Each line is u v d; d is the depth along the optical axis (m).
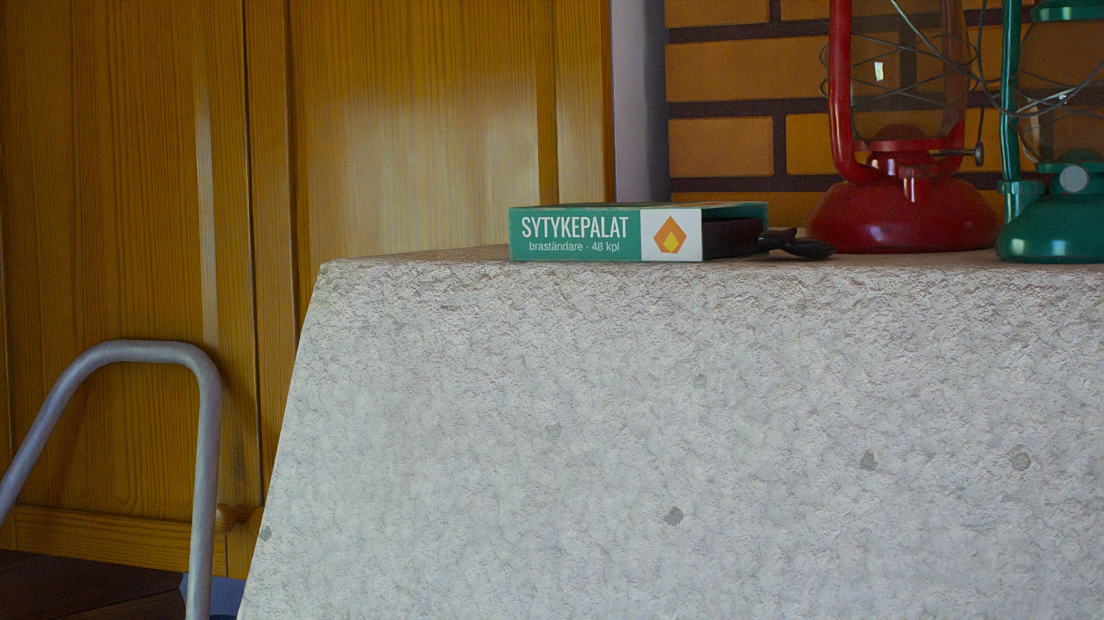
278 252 2.563
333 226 2.515
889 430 1.542
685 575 1.600
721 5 2.266
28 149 2.808
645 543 1.627
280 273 2.564
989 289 1.532
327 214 2.519
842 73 1.738
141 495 2.734
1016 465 1.480
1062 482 1.458
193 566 2.496
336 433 1.832
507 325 1.762
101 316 2.752
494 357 1.760
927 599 1.487
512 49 2.348
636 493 1.645
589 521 1.661
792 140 2.229
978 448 1.500
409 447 1.784
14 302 2.849
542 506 1.690
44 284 2.809
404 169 2.447
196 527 2.516
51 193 2.789
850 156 1.746
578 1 2.289
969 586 1.473
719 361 1.637
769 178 2.252
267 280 2.577
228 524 2.594
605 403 1.686
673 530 1.617
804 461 1.573
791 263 1.659
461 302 1.796
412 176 2.442
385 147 2.461
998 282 1.530
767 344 1.618
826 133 2.205
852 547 1.531
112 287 2.736
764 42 2.239
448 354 1.787
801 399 1.589
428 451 1.772
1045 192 1.625
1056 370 1.485
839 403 1.570
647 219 1.719
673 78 2.306
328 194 2.516
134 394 2.728
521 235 1.786
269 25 2.545
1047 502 1.460
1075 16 1.570
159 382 2.700
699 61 2.286
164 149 2.665
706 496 1.610
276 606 1.813
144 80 2.676
